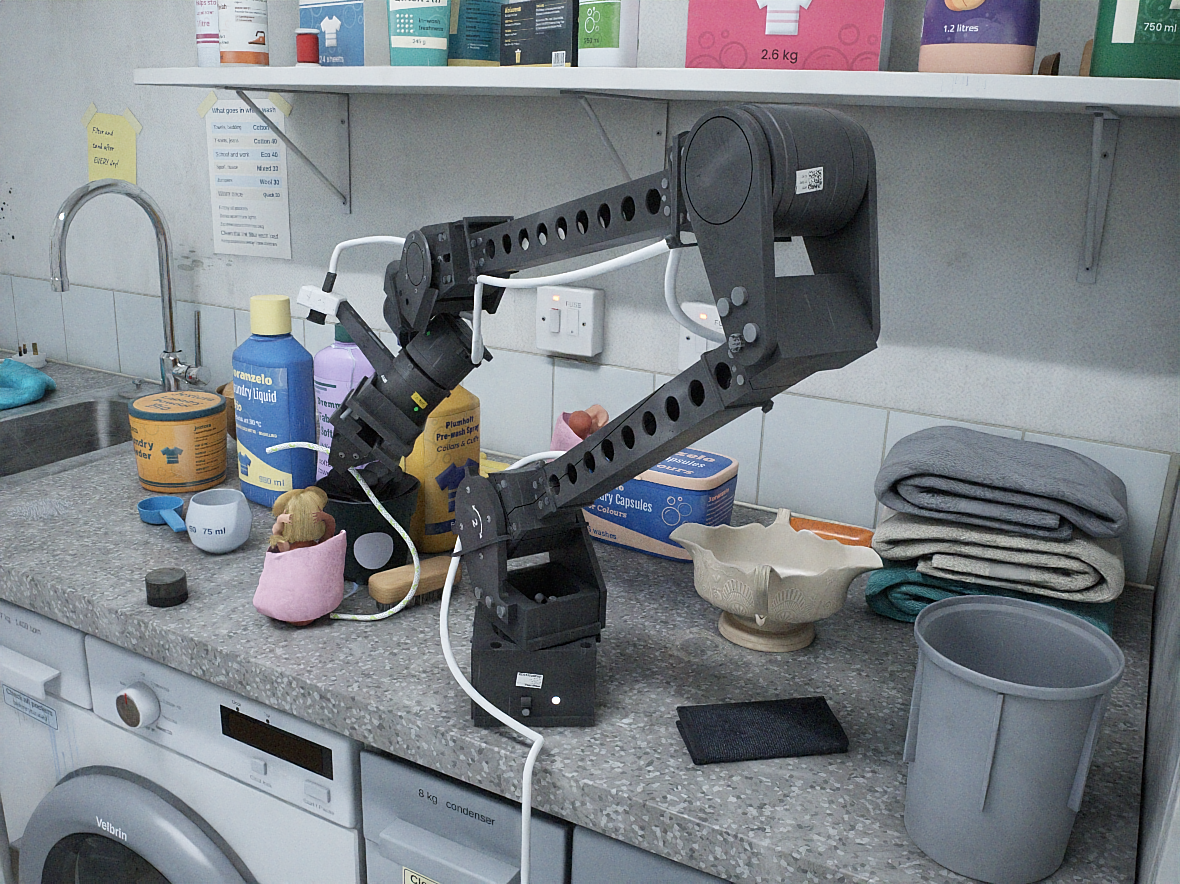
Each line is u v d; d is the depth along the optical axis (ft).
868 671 3.043
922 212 3.764
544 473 2.543
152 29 5.370
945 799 2.180
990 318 3.737
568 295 4.422
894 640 3.236
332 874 3.296
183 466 4.216
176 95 5.395
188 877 3.446
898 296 3.876
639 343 4.440
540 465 2.545
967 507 3.181
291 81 3.837
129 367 6.044
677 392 2.055
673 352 4.374
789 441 4.193
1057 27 3.413
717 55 3.367
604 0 3.302
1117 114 3.180
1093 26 3.362
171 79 4.127
